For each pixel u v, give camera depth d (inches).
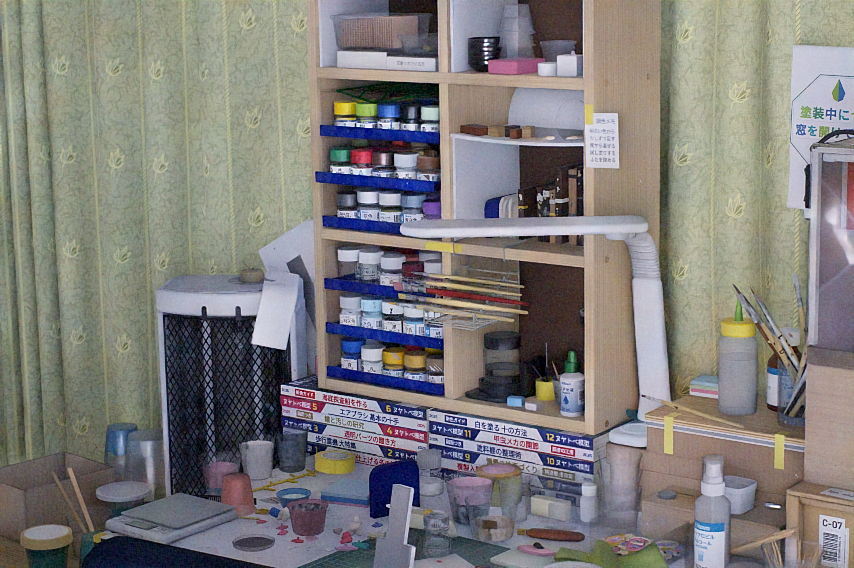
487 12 95.24
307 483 97.13
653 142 93.40
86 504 109.91
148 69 121.37
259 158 119.75
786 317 96.58
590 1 87.65
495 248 93.34
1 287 133.12
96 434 131.94
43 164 129.51
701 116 97.92
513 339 96.24
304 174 115.60
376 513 91.17
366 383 100.28
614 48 89.50
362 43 97.88
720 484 80.19
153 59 121.04
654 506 87.15
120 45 123.98
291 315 103.77
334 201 100.68
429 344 96.89
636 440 90.57
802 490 80.61
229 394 104.41
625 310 92.85
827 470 80.89
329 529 89.73
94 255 130.00
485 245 93.83
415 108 95.76
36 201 129.60
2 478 111.50
